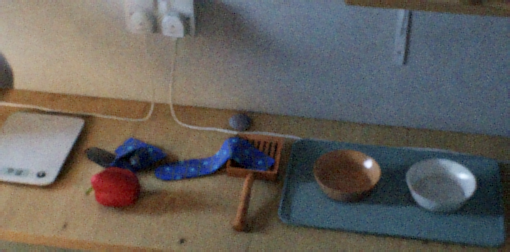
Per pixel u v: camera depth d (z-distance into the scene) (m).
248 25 1.818
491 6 1.306
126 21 1.823
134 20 1.791
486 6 1.307
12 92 2.005
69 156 1.816
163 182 1.748
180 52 1.886
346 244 1.606
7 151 1.802
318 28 1.794
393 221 1.650
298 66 1.855
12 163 1.771
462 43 1.757
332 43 1.809
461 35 1.747
